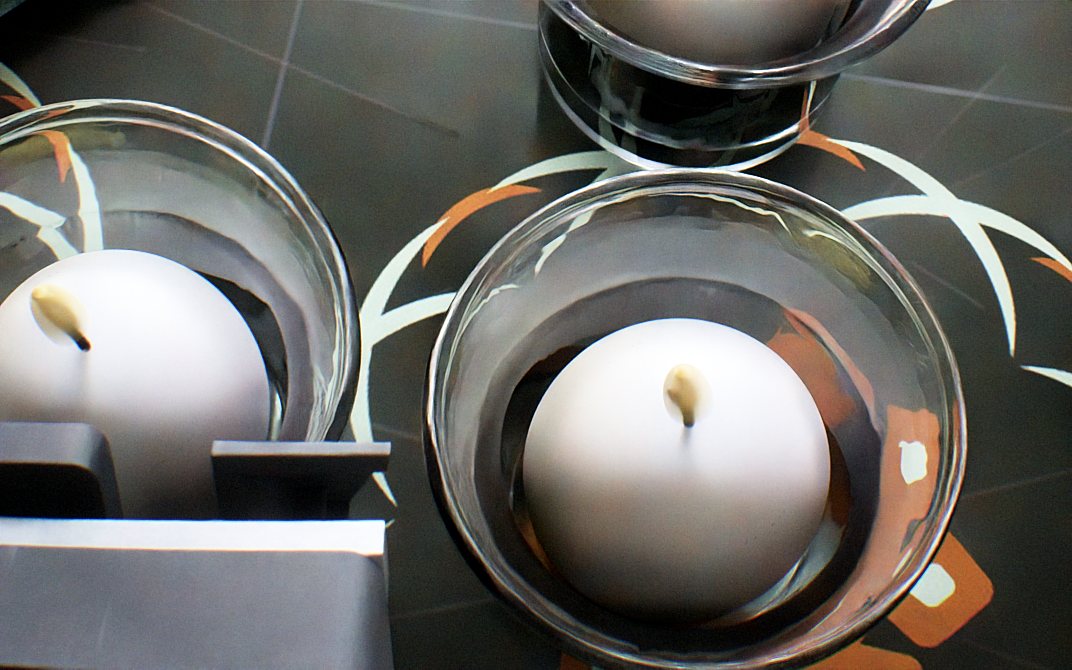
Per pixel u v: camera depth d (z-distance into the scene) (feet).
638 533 0.894
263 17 1.213
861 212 1.169
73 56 1.187
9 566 0.552
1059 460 1.089
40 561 0.555
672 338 0.946
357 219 1.143
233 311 0.972
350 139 1.171
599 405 0.921
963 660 1.019
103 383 0.891
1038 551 1.057
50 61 1.184
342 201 1.149
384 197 1.152
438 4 1.227
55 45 1.191
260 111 1.177
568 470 0.916
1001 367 1.119
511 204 1.156
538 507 0.937
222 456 0.612
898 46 1.235
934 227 1.167
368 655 0.528
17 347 0.907
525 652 1.009
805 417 0.937
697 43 1.074
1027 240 1.166
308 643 0.526
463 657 1.005
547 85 1.202
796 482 0.914
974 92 1.221
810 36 1.103
